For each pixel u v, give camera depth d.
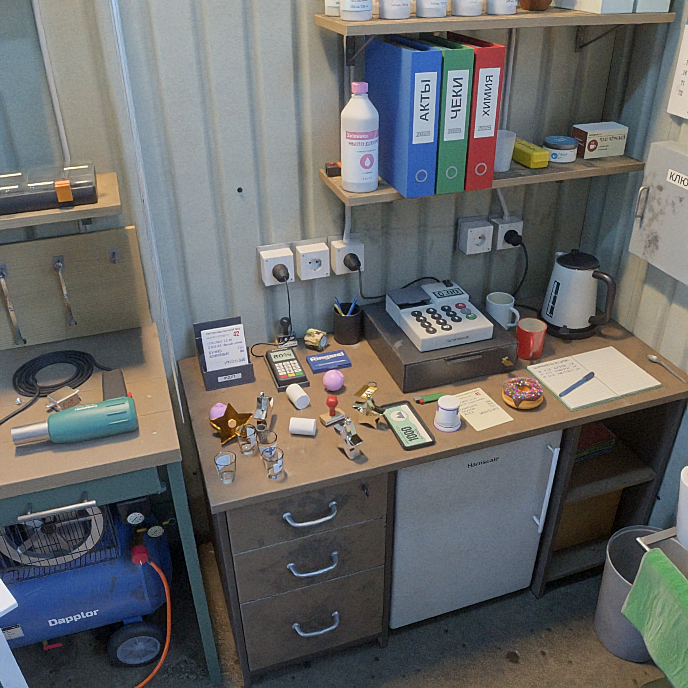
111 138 1.569
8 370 1.628
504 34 1.734
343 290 1.974
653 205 1.728
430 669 1.889
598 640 1.956
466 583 1.952
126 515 1.729
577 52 1.824
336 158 1.759
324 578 1.692
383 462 1.528
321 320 1.994
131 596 1.772
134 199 1.645
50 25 1.405
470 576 1.941
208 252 1.776
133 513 1.704
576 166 1.751
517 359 1.882
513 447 1.717
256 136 1.676
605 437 2.006
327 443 1.586
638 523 2.071
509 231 1.974
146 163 1.612
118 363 1.650
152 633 1.838
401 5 1.422
